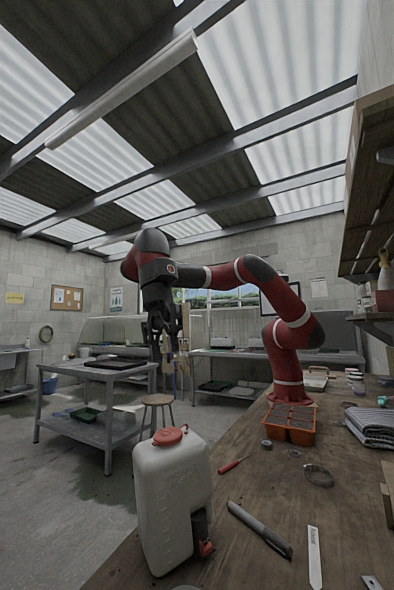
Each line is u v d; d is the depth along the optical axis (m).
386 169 0.530
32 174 2.938
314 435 0.798
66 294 5.214
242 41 1.619
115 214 4.034
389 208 0.715
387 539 0.421
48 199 3.522
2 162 2.561
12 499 1.749
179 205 3.690
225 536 0.429
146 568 0.377
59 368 2.457
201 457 0.409
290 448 0.716
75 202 3.546
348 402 1.079
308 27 1.526
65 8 1.460
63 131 1.918
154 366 2.590
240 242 4.362
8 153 2.504
